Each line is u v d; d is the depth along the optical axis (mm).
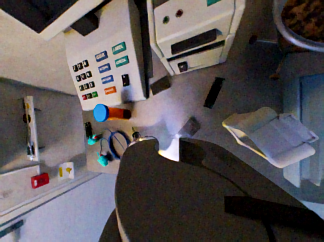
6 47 444
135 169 55
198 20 130
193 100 252
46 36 284
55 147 955
